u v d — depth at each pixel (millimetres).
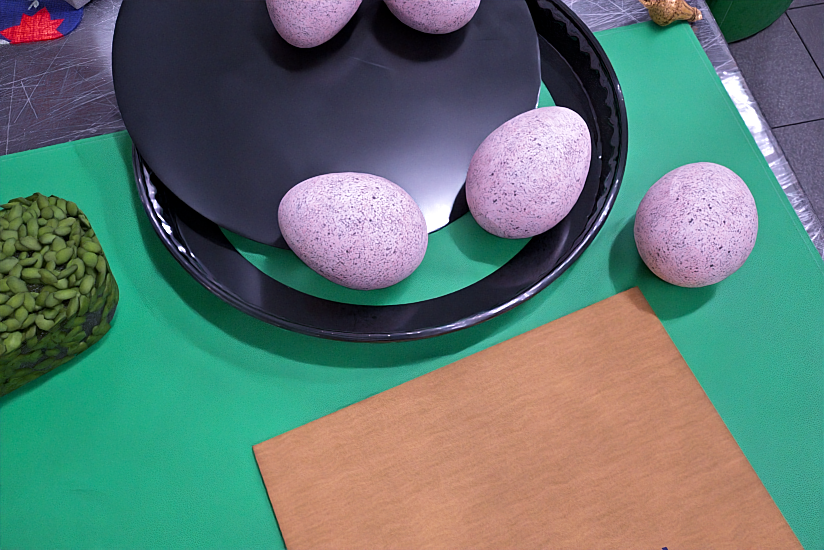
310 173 437
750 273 421
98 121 480
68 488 374
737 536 356
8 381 378
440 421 383
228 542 361
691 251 370
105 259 379
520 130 395
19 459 380
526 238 433
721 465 371
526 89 467
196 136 436
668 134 464
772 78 1642
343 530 360
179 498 371
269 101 447
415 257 391
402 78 460
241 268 426
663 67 488
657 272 391
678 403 385
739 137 462
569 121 400
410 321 410
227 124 440
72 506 370
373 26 468
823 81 1637
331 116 448
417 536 358
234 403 392
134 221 442
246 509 368
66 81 495
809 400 388
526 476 370
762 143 465
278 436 380
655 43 497
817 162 1543
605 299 412
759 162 454
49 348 374
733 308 412
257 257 430
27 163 461
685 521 360
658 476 369
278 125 443
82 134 475
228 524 365
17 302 359
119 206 446
